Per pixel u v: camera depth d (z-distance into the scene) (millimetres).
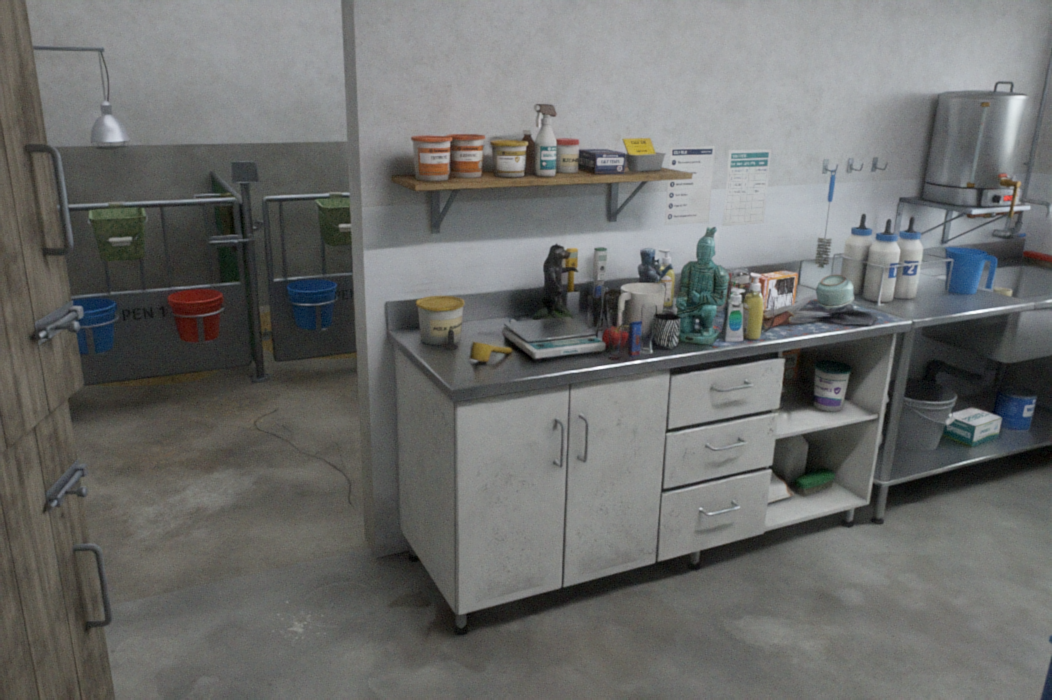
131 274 5939
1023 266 4082
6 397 1382
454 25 2702
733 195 3371
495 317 3050
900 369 3251
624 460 2742
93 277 5840
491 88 2815
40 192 1493
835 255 3707
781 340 2865
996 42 3753
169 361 4650
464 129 2816
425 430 2705
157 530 3303
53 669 1595
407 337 2816
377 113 2678
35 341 1475
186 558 3120
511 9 2767
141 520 3373
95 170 5657
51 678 1586
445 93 2753
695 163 3249
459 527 2541
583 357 2653
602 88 2990
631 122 3079
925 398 3817
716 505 2983
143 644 2655
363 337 2924
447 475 2558
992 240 4128
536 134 2932
